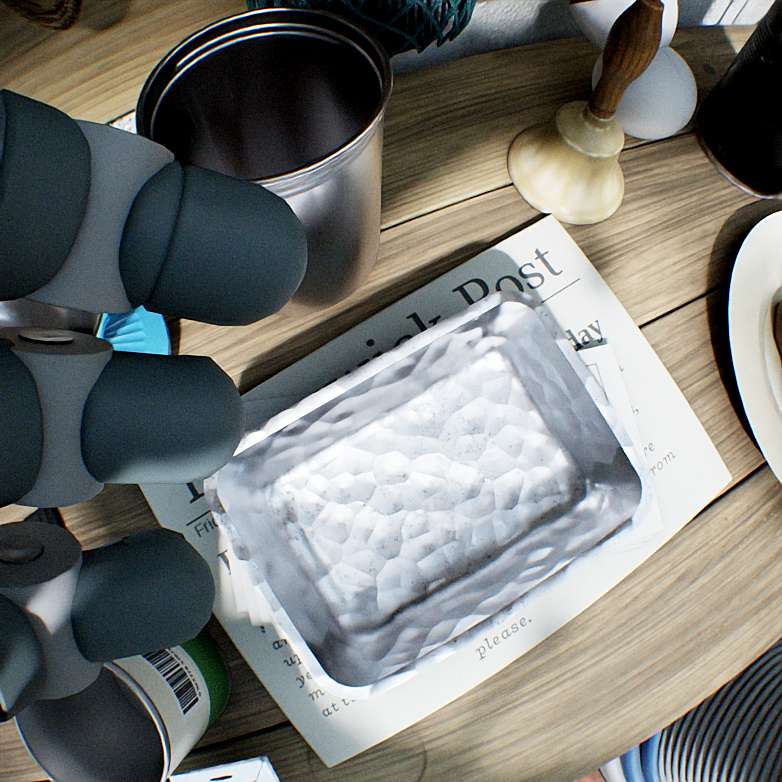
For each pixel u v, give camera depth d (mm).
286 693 259
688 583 289
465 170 341
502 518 279
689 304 329
